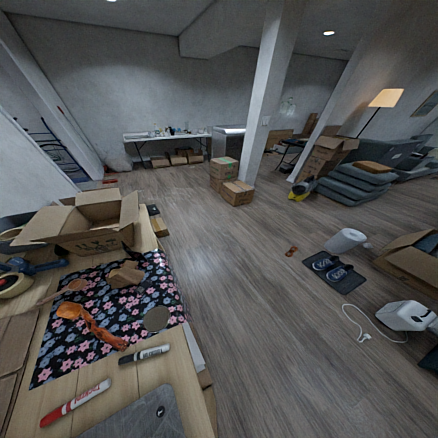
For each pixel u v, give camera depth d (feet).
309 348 3.072
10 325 1.496
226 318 3.480
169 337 1.461
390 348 3.086
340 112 6.534
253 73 10.573
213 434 1.040
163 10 5.740
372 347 3.096
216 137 9.095
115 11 5.847
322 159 7.362
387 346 3.111
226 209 6.964
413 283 4.051
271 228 5.957
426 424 2.360
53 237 1.547
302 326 3.372
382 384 2.691
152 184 8.934
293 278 4.284
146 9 5.690
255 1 4.006
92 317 1.586
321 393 2.600
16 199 3.097
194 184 8.993
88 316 1.540
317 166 7.686
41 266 1.921
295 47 9.479
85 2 5.325
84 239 1.909
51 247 2.327
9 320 1.532
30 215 2.549
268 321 3.441
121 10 5.776
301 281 4.215
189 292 3.941
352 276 4.340
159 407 1.078
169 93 9.735
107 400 1.152
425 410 2.468
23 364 1.281
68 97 8.293
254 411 2.442
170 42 8.129
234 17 4.720
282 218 6.473
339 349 3.065
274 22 3.705
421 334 3.278
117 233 2.010
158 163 10.714
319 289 4.041
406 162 8.556
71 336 1.457
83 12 5.944
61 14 6.107
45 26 6.513
